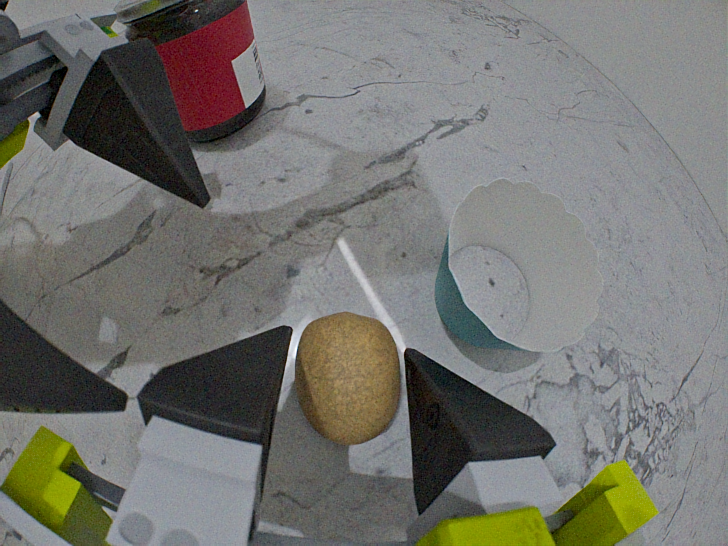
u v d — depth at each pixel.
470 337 0.123
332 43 0.225
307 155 0.175
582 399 0.131
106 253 0.148
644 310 0.150
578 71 0.250
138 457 0.111
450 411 0.070
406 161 0.176
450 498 0.056
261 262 0.150
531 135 0.193
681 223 0.181
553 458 0.120
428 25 0.249
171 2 0.078
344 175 0.170
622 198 0.181
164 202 0.161
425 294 0.148
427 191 0.169
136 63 0.058
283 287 0.146
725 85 0.104
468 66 0.221
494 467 0.055
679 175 0.208
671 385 0.131
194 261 0.149
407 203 0.165
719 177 0.169
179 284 0.144
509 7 0.309
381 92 0.199
